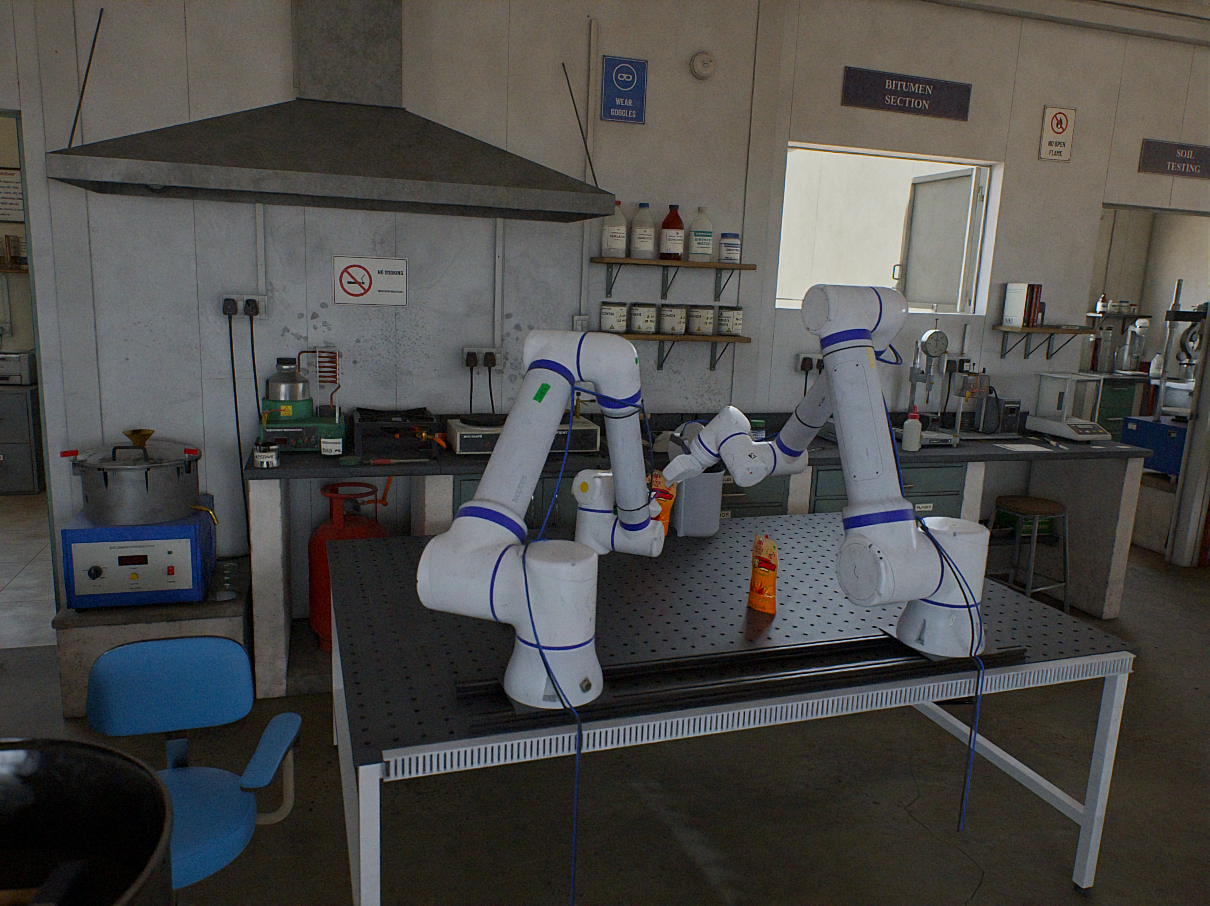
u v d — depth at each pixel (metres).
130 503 2.974
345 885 2.246
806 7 3.899
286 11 3.306
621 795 2.689
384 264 3.584
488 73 3.560
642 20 3.700
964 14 4.132
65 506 3.414
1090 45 4.368
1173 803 2.775
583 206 3.138
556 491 1.933
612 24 3.667
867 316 2.047
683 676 1.926
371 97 3.120
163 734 2.921
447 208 3.612
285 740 1.679
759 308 4.109
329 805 2.576
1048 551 4.654
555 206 3.109
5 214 5.955
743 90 3.888
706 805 2.657
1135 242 8.571
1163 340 8.498
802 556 2.819
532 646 1.692
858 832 2.557
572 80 3.663
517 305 3.780
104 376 3.366
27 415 5.651
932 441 3.975
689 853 2.430
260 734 2.947
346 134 3.004
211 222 3.370
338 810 2.554
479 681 1.794
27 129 3.139
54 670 3.337
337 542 2.755
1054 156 4.427
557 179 3.135
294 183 2.847
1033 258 4.516
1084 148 4.476
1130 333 8.480
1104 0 4.309
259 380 3.533
